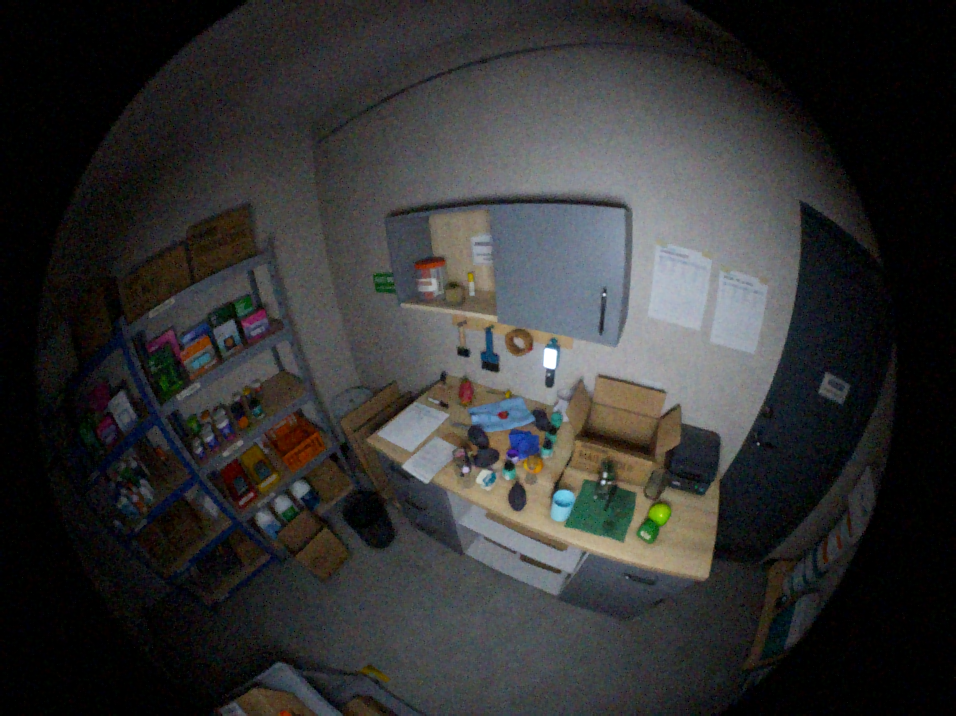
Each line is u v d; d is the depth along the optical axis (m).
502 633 1.078
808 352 0.501
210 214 1.035
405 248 1.182
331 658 0.866
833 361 0.385
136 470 0.739
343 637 1.021
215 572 1.073
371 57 0.667
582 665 0.792
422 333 1.662
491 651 0.980
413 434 1.288
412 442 1.244
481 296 1.208
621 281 0.675
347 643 0.987
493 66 0.656
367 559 1.545
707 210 0.583
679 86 0.351
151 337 0.909
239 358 1.126
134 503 0.563
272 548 1.372
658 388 0.998
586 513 0.847
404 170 1.171
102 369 0.574
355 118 1.118
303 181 1.488
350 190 1.429
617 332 0.751
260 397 1.515
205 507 1.054
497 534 1.215
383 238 1.475
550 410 1.339
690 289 0.758
